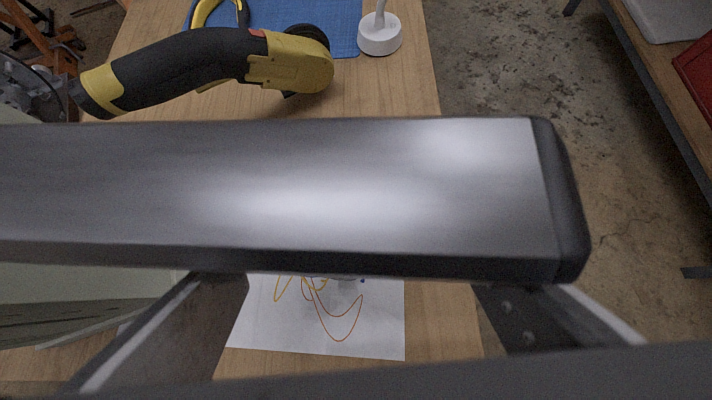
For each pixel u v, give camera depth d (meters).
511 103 1.293
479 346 0.234
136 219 0.052
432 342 0.239
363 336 0.245
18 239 0.053
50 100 0.994
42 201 0.056
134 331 0.055
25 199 0.057
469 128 0.053
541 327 0.056
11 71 0.913
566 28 1.433
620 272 0.985
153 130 0.060
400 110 0.333
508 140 0.051
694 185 1.073
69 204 0.055
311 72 0.299
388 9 0.403
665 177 1.096
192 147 0.058
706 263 0.969
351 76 0.361
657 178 1.097
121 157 0.058
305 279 0.269
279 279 0.271
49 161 0.060
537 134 0.051
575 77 1.314
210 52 0.232
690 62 0.977
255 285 0.271
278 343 0.250
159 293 0.242
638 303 0.944
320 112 0.344
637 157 1.137
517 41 1.431
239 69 0.255
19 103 0.916
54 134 0.063
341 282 0.265
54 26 1.871
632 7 1.142
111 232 0.052
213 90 0.375
